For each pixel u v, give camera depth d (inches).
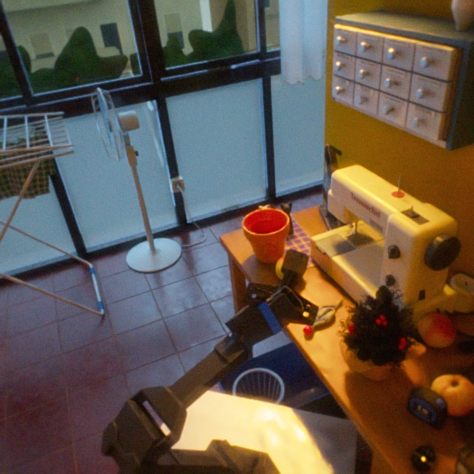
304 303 35.24
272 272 52.81
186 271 103.31
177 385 28.01
